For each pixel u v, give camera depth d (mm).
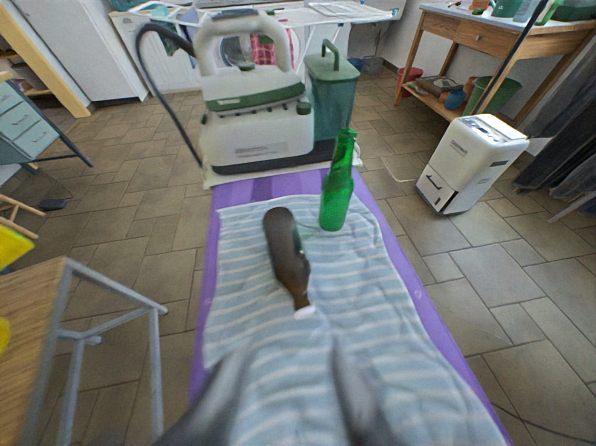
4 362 459
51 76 2324
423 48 2581
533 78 1594
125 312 1114
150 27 381
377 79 3054
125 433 822
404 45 2897
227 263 376
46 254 1370
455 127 1150
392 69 3221
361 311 316
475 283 1131
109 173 1897
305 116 465
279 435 237
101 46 2333
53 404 887
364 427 59
